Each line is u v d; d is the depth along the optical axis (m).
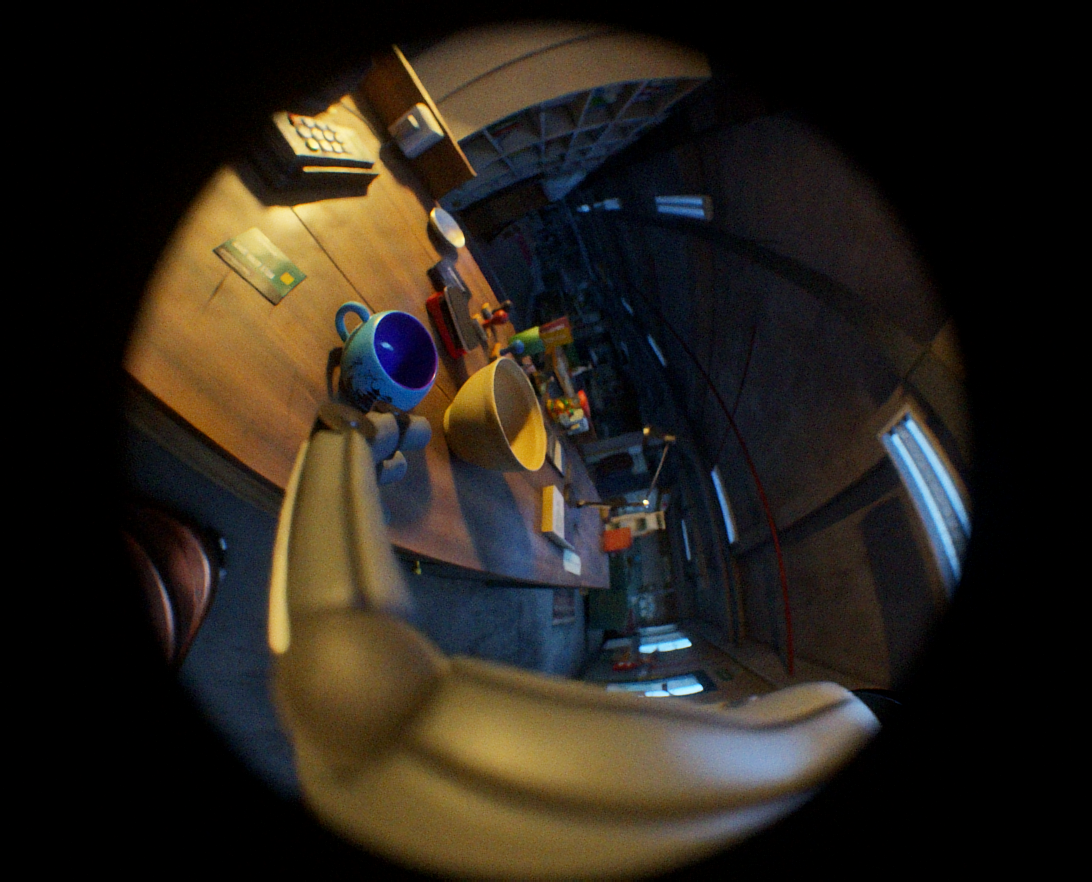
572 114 0.496
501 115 0.344
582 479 1.227
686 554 7.951
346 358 0.148
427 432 0.067
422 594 1.096
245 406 0.076
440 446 0.305
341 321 0.145
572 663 2.891
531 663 1.879
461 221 2.220
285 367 0.108
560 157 1.310
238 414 0.070
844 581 0.758
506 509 0.441
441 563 0.284
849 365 0.682
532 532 0.526
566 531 0.673
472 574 0.678
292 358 0.114
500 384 0.374
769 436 2.192
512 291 3.860
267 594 0.349
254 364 0.079
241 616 0.221
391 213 0.201
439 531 0.269
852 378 0.685
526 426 0.407
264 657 0.225
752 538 2.445
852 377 0.683
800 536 1.568
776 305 1.304
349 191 0.116
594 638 4.463
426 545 0.243
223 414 0.058
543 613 2.449
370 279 0.193
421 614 1.032
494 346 0.525
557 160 1.386
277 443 0.103
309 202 0.075
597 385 10.692
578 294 19.160
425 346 0.231
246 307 0.061
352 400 0.181
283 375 0.107
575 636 3.298
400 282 0.245
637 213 3.319
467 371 0.401
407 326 0.210
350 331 0.175
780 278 1.061
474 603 1.477
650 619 7.199
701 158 0.850
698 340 3.212
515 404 0.402
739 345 2.362
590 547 1.106
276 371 0.100
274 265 0.072
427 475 0.272
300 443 0.124
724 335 2.677
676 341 5.036
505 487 0.456
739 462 3.257
